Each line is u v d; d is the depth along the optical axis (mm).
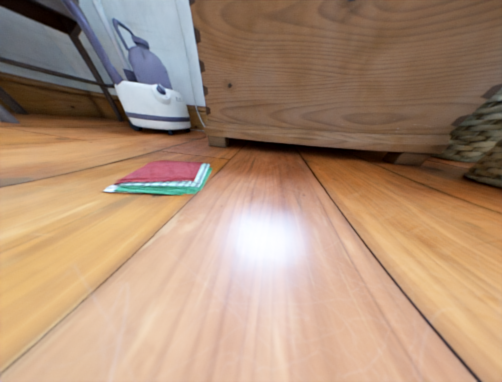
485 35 336
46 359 86
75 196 209
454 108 398
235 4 348
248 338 90
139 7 719
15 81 763
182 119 726
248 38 373
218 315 98
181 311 99
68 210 183
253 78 415
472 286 137
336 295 115
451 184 350
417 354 95
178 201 212
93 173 275
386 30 338
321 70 383
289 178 322
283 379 80
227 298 107
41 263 128
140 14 730
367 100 405
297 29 352
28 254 135
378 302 114
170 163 311
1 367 86
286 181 306
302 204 228
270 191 260
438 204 261
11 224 163
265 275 123
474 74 365
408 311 113
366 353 91
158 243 145
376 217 212
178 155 420
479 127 517
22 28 795
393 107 407
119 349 86
